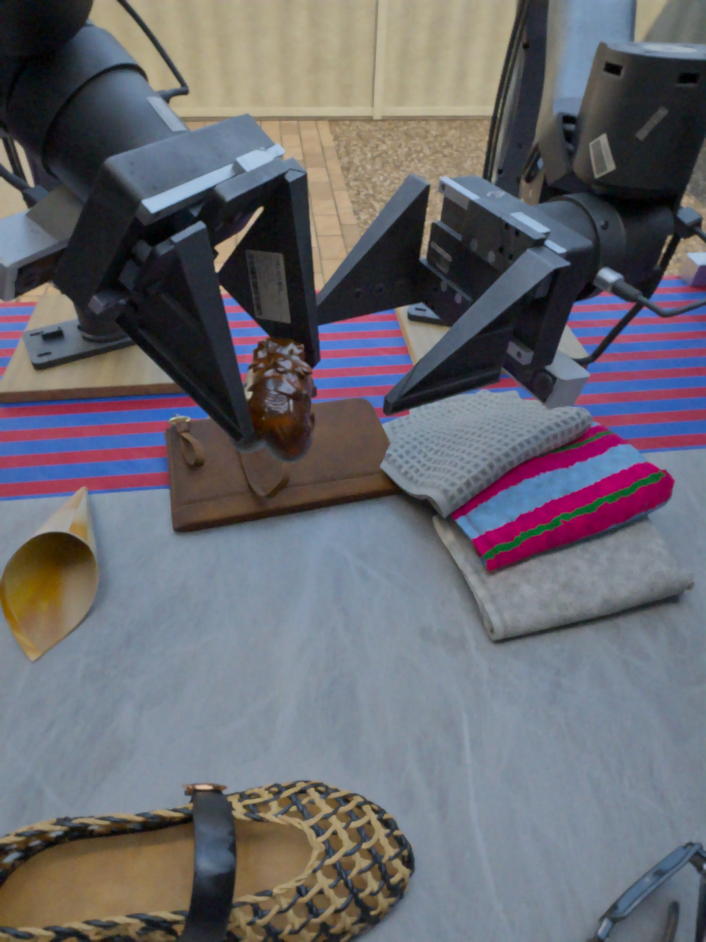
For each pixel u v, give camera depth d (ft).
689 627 1.552
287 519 1.776
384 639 1.506
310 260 0.998
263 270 1.006
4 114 0.794
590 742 1.339
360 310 1.189
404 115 13.204
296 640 1.498
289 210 0.922
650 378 2.331
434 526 1.771
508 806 1.242
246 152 0.857
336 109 12.971
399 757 1.306
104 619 1.526
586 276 1.087
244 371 2.297
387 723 1.357
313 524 1.765
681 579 1.531
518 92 1.811
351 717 1.365
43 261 0.934
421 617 1.553
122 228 0.727
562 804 1.248
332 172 10.785
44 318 2.428
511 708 1.389
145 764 1.282
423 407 2.154
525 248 0.918
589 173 1.067
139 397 2.169
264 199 0.907
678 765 1.309
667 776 1.292
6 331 2.450
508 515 1.564
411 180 1.099
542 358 1.066
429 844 1.190
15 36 0.667
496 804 1.244
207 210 0.784
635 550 1.570
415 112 13.186
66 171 0.802
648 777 1.289
